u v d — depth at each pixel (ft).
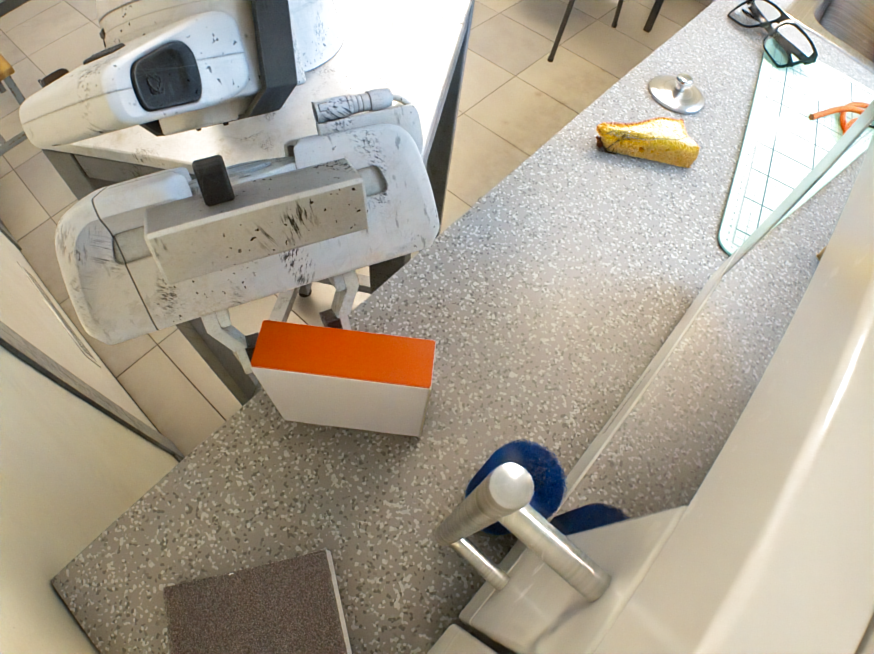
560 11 7.313
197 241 0.635
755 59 2.007
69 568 0.991
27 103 0.572
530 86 6.381
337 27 1.711
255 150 1.493
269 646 0.879
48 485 1.378
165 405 4.188
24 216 5.044
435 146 2.771
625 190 1.575
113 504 1.757
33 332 2.719
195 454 1.127
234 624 0.892
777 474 0.307
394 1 1.913
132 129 1.519
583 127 1.703
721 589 0.269
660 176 1.615
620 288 1.398
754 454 0.359
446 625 0.993
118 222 0.736
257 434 1.157
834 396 0.313
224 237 0.647
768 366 0.464
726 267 1.208
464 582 1.033
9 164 5.394
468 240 1.449
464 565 1.049
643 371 1.282
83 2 7.029
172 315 0.832
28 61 6.316
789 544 0.266
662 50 1.969
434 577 1.035
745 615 0.247
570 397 1.239
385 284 1.365
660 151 1.607
